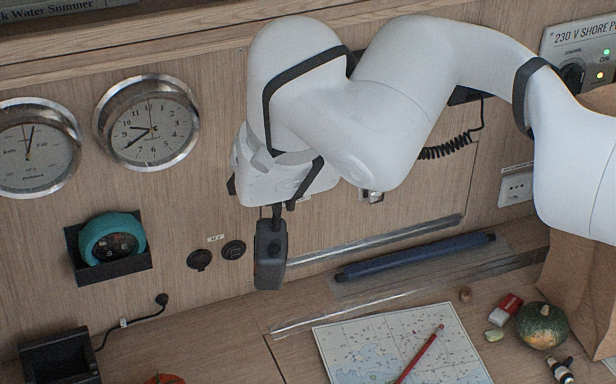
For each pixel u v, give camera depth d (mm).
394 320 1331
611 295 1206
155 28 1003
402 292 1381
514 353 1299
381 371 1261
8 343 1255
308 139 699
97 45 990
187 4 1073
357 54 1154
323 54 683
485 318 1347
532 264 1433
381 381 1248
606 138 605
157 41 1014
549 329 1274
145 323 1328
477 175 1406
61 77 998
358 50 1163
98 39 986
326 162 839
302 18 698
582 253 1274
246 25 1045
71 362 1259
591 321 1297
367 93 676
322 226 1345
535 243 1469
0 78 973
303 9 1060
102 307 1279
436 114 700
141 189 1174
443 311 1348
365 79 686
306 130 691
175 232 1243
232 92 1133
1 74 970
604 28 1296
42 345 1219
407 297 1374
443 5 1135
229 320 1335
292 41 688
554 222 631
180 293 1321
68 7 1044
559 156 609
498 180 1433
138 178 1162
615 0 1285
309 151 775
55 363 1249
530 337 1281
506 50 671
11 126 1008
